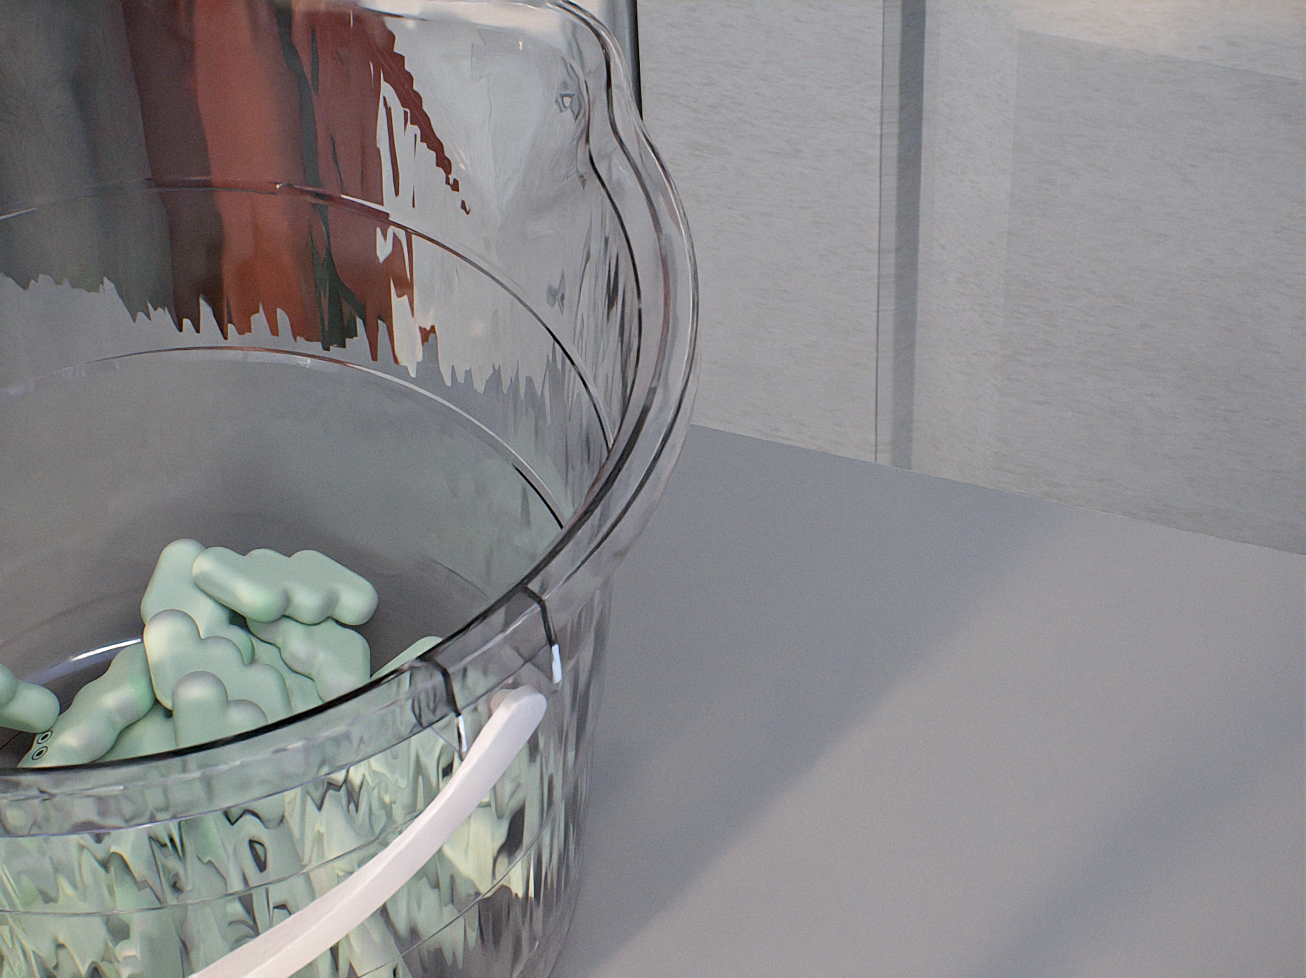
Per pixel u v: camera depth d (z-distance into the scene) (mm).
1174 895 1090
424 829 843
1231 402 1510
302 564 1131
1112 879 1094
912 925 1085
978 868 1099
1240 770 1121
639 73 1480
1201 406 1518
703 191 1508
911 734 1134
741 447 1219
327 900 849
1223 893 1090
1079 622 1163
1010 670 1151
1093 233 1462
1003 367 1538
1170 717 1136
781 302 1544
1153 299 1479
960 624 1164
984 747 1130
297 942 851
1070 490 1584
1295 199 1414
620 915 1091
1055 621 1164
